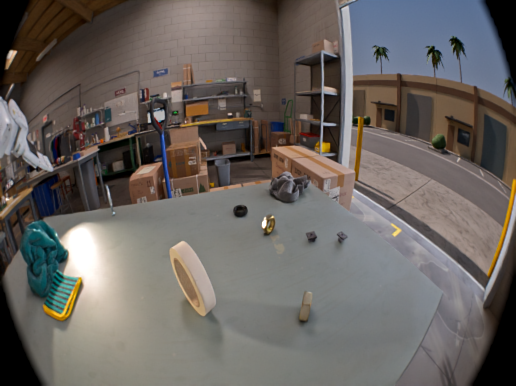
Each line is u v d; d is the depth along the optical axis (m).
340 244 0.410
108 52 2.842
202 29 3.685
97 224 0.456
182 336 0.218
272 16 4.124
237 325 0.248
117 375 0.116
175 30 3.448
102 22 2.418
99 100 3.112
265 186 0.760
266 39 4.288
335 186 1.104
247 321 0.256
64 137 2.526
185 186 2.007
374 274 0.303
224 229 0.494
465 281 0.553
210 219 0.539
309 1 2.703
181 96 4.015
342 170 1.178
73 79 2.460
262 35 4.221
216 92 4.298
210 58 3.992
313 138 3.044
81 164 1.817
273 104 4.888
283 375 0.173
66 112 2.596
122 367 0.132
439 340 0.399
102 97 3.134
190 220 0.532
